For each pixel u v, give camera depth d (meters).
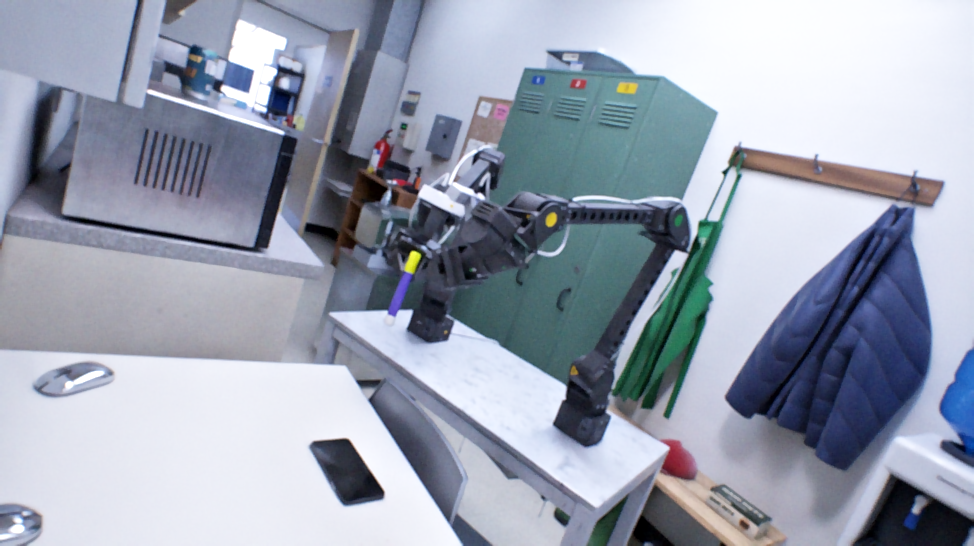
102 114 0.983
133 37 1.926
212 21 4.522
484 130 3.666
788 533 1.793
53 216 1.013
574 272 2.207
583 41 3.023
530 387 1.403
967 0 1.645
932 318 1.585
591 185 2.212
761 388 1.755
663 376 2.266
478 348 1.561
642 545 2.201
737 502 1.751
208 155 1.099
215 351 1.235
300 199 4.843
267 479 0.754
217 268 1.175
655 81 2.035
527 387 1.396
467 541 1.502
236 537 0.640
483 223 0.813
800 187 1.948
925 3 1.732
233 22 4.605
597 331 2.319
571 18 3.141
